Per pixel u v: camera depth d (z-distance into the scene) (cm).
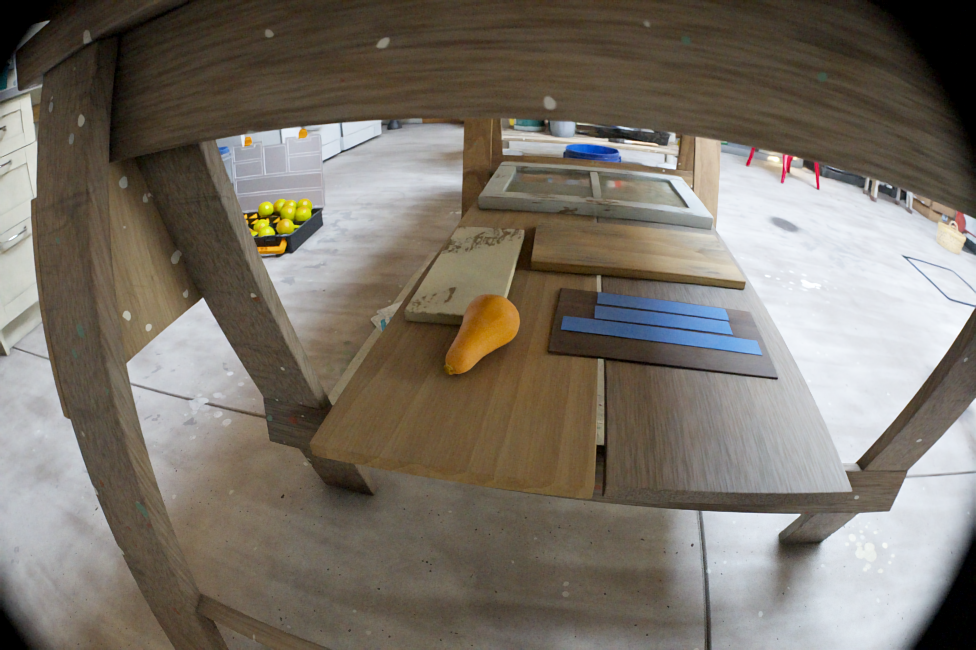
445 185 221.7
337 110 20.3
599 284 131.5
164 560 29.9
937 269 154.8
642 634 50.7
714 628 49.4
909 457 37.2
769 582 53.5
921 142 13.1
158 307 38.1
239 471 76.2
